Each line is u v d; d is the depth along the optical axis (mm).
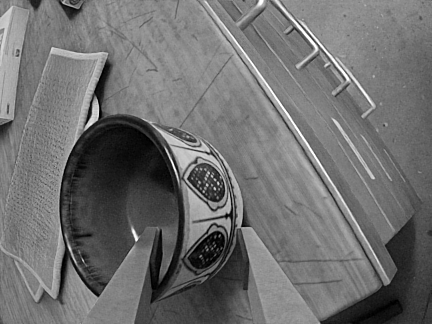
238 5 456
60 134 290
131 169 216
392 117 981
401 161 960
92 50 290
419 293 888
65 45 317
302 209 182
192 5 232
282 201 189
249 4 554
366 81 1030
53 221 287
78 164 187
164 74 240
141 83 252
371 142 617
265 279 126
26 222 317
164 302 228
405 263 926
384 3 996
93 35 292
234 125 208
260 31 440
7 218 325
